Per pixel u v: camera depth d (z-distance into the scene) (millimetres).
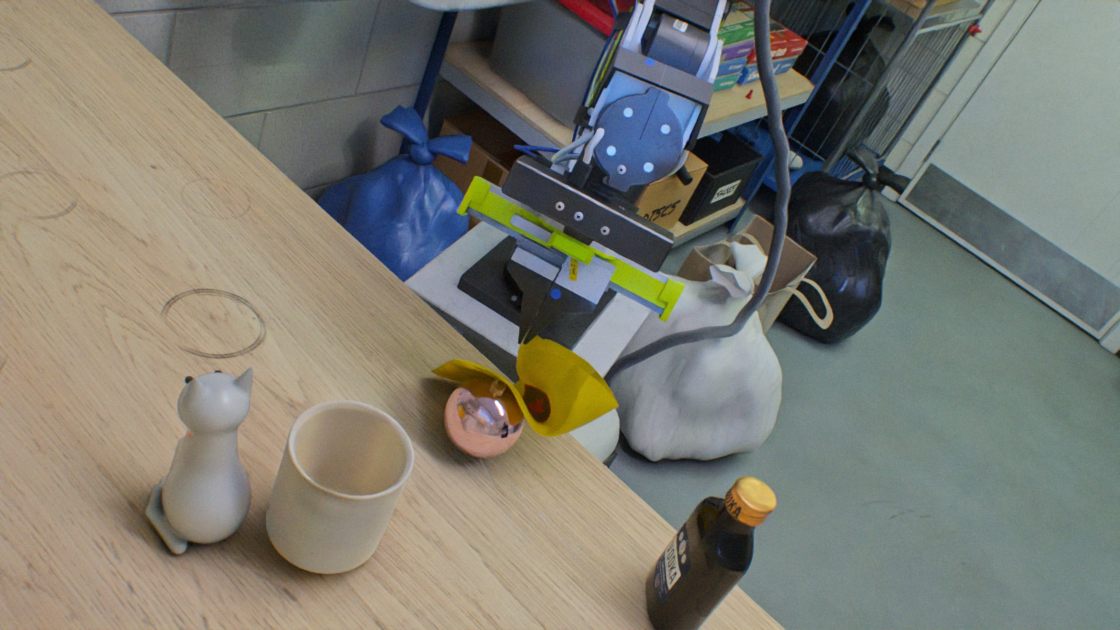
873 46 3393
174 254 818
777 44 2595
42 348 694
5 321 700
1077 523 2587
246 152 968
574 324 1017
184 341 749
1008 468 2666
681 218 2779
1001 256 3656
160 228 836
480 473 758
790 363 2661
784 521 2159
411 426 769
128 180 869
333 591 633
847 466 2400
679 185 2558
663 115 651
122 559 596
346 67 1894
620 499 794
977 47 3485
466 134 2147
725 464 2233
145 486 640
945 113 3607
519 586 690
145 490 638
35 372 676
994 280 3614
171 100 989
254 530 645
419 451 752
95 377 692
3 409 644
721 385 2020
